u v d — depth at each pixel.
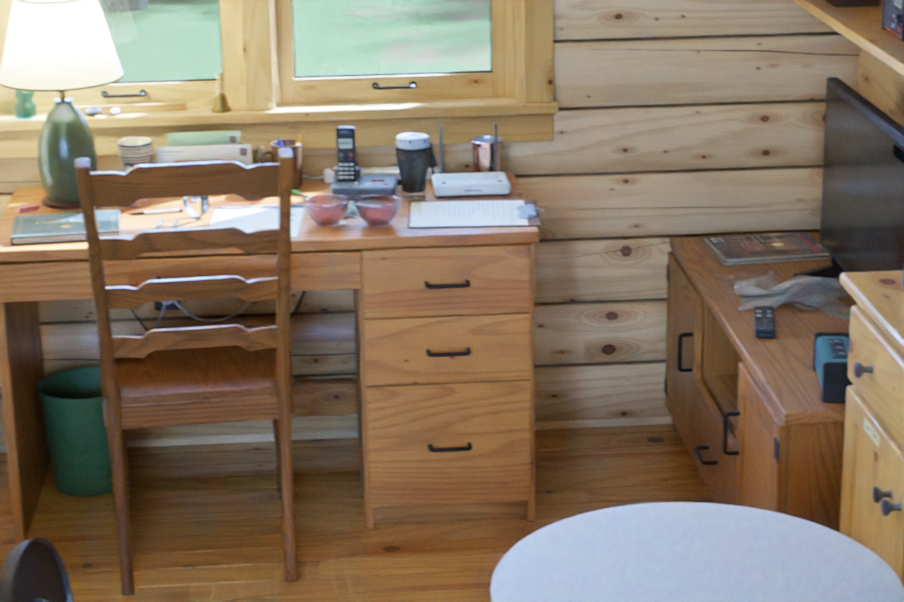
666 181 5.214
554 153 5.156
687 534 3.312
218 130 5.044
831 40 5.134
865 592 3.097
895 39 4.295
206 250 4.532
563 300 5.302
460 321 4.628
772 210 5.251
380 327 4.617
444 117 5.080
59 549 4.711
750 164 5.223
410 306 4.607
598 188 5.201
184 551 4.690
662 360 5.392
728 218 5.252
